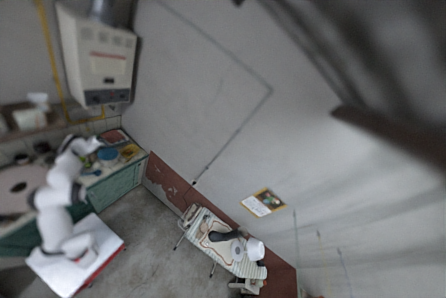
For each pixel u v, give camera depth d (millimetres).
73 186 534
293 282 1252
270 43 538
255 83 641
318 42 400
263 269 1243
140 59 835
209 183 1177
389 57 180
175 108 918
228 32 577
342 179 692
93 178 915
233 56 605
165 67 792
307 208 881
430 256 652
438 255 629
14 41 413
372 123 315
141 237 1425
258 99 673
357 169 636
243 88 675
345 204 753
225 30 577
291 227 1037
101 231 851
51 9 437
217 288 1500
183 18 600
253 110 711
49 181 482
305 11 290
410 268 690
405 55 158
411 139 206
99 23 524
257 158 848
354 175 655
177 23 638
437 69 139
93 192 979
